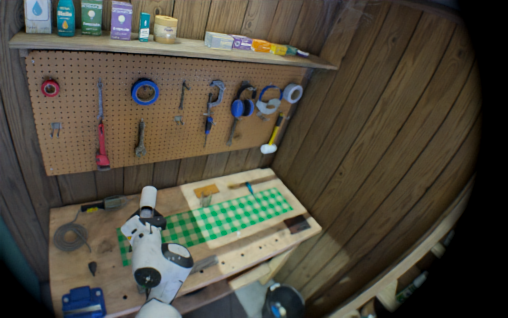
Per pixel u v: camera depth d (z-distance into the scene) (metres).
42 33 0.657
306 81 1.510
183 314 1.504
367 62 1.162
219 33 0.980
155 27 0.814
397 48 1.024
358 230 1.244
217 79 1.145
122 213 1.212
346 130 1.289
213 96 1.191
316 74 1.450
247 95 1.298
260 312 1.618
